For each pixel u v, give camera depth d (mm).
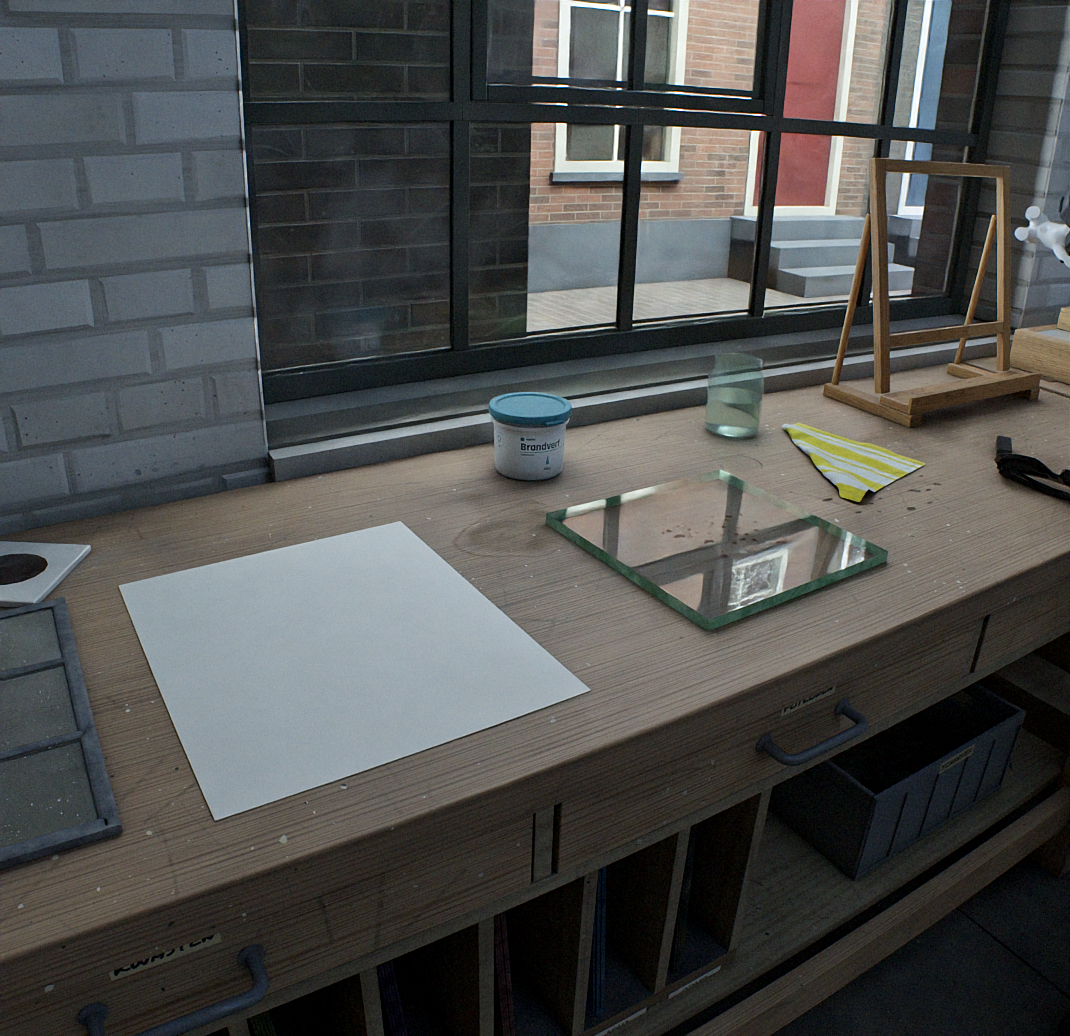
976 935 1503
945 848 1409
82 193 883
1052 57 1669
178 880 528
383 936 678
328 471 1127
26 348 907
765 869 1374
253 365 1050
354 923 656
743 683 739
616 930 1186
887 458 1219
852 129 1613
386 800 603
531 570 907
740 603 858
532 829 722
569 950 1021
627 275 1473
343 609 826
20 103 819
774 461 1200
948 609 867
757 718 755
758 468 1175
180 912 517
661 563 928
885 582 902
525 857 730
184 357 1001
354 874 580
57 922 492
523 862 731
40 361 919
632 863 1114
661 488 1089
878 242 1329
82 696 678
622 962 1178
